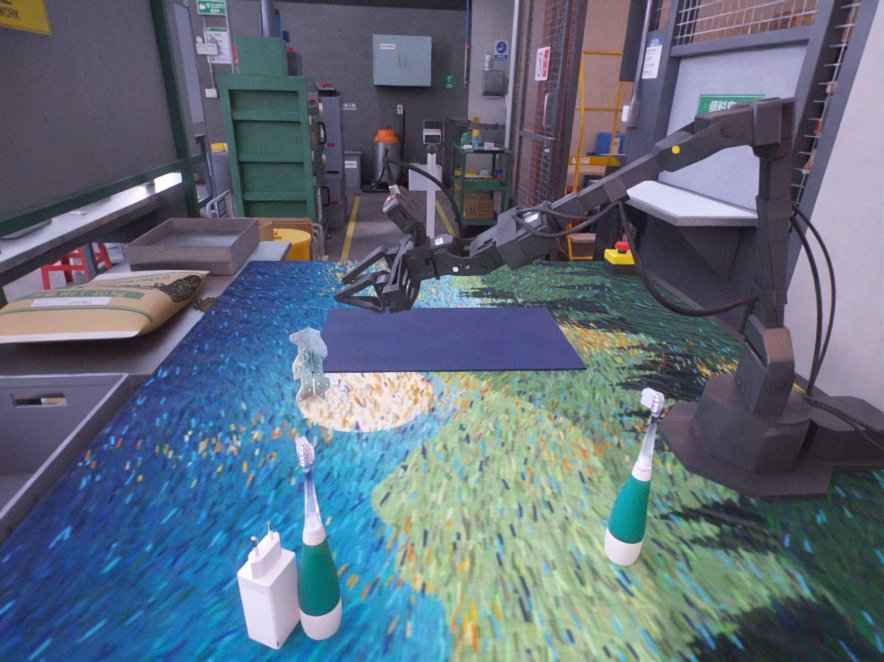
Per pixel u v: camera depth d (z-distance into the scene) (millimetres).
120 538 546
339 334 1010
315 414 765
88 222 1911
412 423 750
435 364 908
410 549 543
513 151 5384
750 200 1943
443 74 7603
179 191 2825
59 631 451
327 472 649
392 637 454
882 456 691
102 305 1290
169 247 1796
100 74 1990
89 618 463
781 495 621
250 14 7047
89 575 504
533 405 803
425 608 481
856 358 1448
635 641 457
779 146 548
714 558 542
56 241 1717
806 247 639
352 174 7654
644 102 2586
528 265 1471
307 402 794
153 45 2461
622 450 706
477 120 7795
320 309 1134
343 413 769
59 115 1732
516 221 644
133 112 2249
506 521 582
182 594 487
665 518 593
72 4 1818
